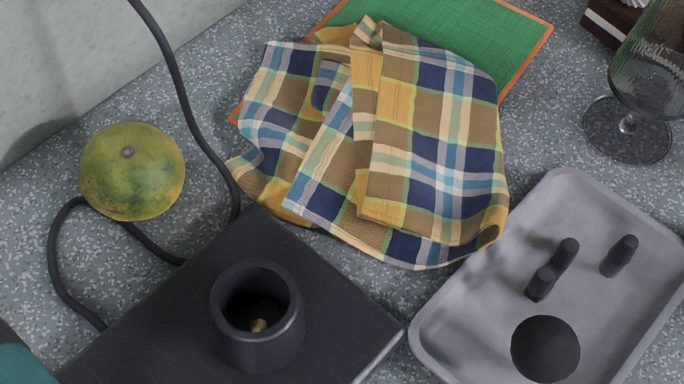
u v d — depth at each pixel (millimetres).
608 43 716
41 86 592
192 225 594
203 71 680
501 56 702
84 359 513
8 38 538
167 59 505
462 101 647
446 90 649
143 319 531
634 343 540
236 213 594
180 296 541
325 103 633
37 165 618
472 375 534
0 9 518
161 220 595
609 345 551
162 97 662
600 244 596
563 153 648
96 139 561
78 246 579
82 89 630
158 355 517
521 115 669
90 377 507
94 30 599
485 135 636
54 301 554
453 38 712
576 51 714
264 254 563
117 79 657
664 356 552
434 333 548
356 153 605
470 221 584
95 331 543
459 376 530
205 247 564
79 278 565
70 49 591
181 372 511
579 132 661
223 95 666
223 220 597
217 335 491
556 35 724
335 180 598
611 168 642
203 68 682
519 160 642
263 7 727
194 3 674
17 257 572
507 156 644
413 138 618
